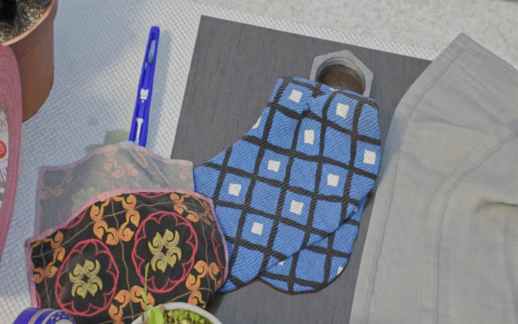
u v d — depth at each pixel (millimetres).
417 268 905
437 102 989
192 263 872
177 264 875
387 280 898
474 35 1035
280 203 925
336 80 999
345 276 900
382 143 967
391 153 960
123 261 883
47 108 975
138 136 949
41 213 919
